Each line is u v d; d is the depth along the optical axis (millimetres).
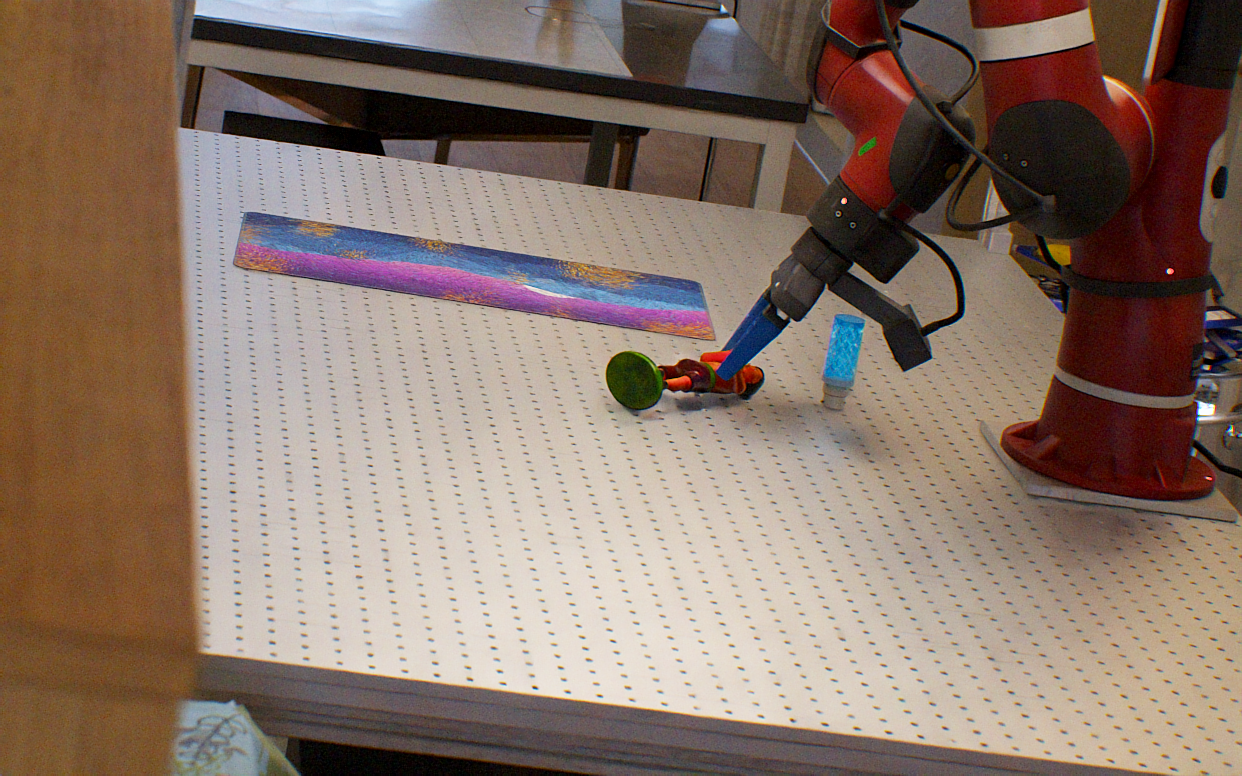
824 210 3542
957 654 2978
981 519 3362
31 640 996
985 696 2889
